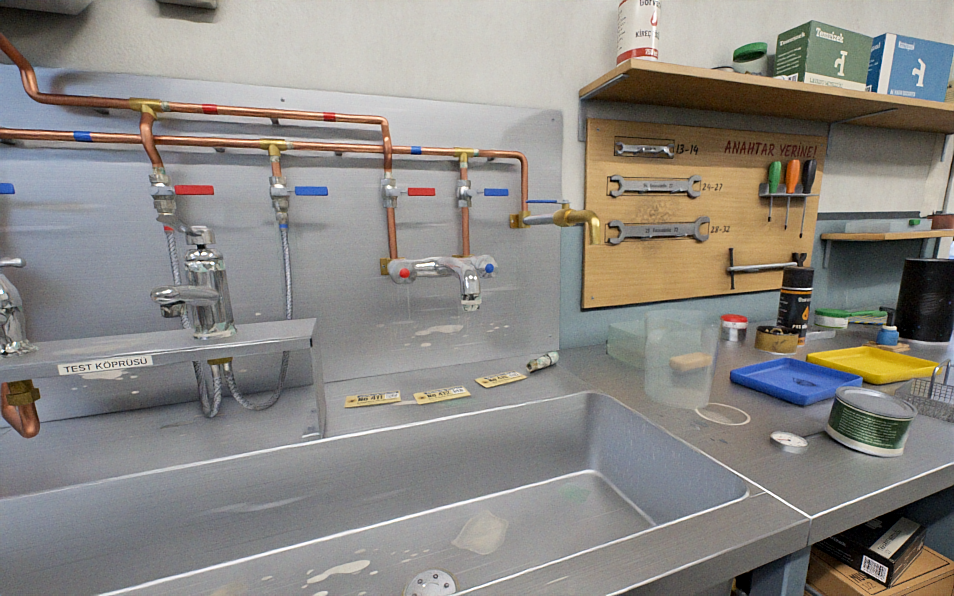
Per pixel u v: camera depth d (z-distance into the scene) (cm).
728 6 96.0
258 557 55.8
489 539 58.1
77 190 61.3
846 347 93.0
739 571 37.2
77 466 52.1
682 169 98.5
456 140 79.2
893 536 90.4
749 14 98.5
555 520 61.5
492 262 69.3
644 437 61.3
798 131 111.1
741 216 107.9
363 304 78.8
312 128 70.4
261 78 67.3
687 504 54.0
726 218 106.2
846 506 41.6
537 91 83.9
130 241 64.6
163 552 52.1
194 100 64.1
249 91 66.3
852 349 85.5
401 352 83.2
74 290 63.3
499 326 89.7
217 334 53.6
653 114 94.4
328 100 70.4
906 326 96.2
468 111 78.9
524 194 82.7
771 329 95.2
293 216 71.9
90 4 58.7
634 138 92.3
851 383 67.8
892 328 89.7
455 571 52.8
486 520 61.9
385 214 77.1
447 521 61.9
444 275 72.8
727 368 81.5
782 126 108.8
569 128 87.8
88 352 48.4
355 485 59.5
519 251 88.1
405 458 61.5
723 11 95.8
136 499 50.2
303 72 69.2
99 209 62.6
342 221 74.8
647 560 35.2
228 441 57.5
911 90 108.7
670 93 85.7
